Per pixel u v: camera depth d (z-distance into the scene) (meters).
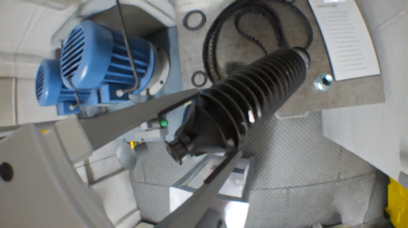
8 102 0.621
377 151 0.401
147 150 1.661
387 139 0.337
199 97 0.108
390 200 0.650
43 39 0.482
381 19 0.249
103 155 1.525
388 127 0.332
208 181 0.084
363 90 0.359
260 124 0.112
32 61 0.557
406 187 0.160
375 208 0.868
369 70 0.338
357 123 0.579
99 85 0.462
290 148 1.221
